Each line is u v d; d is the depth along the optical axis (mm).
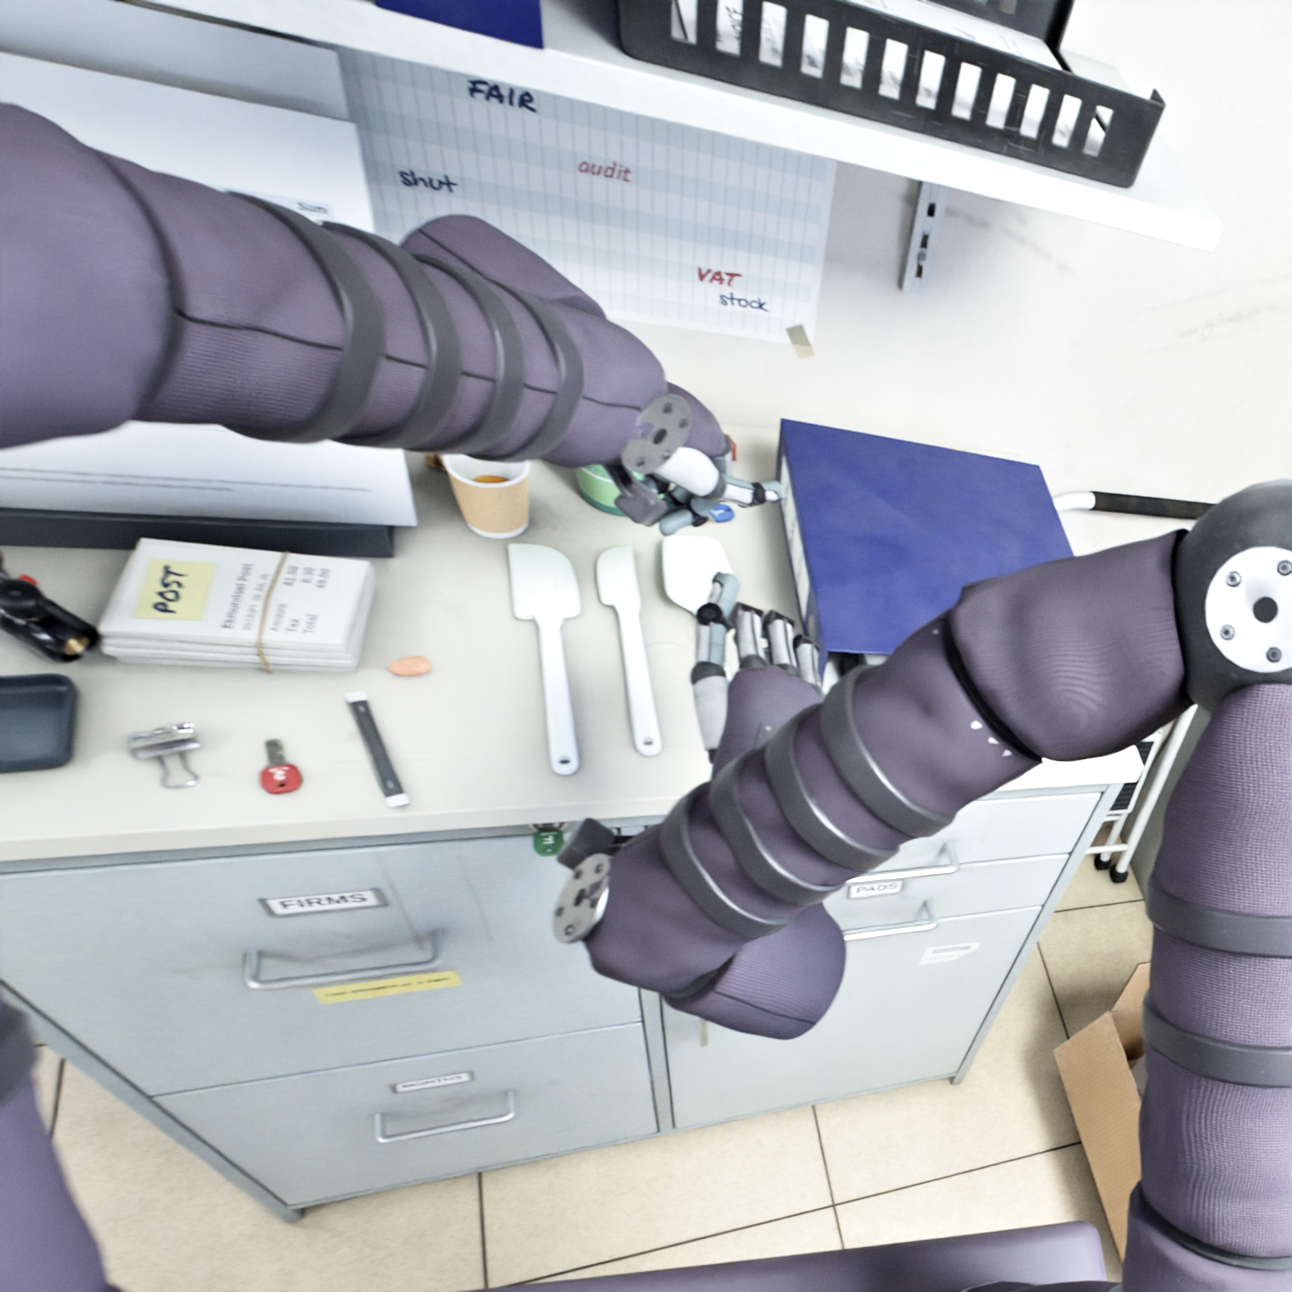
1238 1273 384
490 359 366
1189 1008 368
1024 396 1159
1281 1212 380
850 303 985
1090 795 1034
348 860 707
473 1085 1069
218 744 646
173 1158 1176
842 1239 1470
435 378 342
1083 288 1067
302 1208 1204
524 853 777
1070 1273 623
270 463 718
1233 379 1249
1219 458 1358
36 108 587
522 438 405
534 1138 1247
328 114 675
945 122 630
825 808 399
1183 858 363
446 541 808
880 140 614
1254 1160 372
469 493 786
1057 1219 1623
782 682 600
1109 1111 1532
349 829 667
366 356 314
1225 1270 384
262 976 779
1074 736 373
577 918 444
